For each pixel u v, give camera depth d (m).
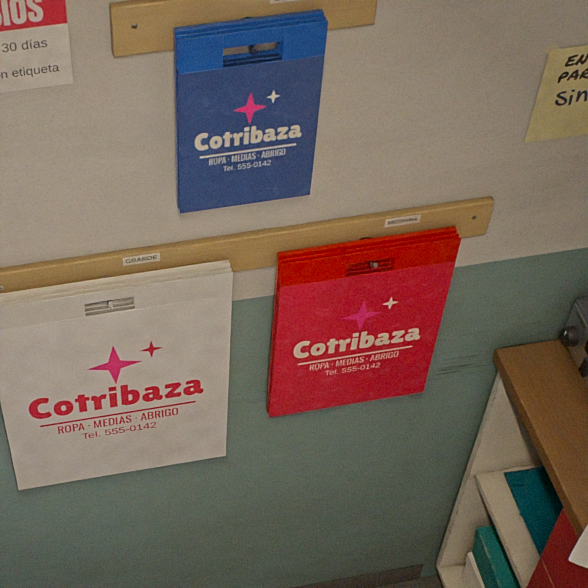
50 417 2.060
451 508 2.690
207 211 1.822
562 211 1.976
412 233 1.908
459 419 2.409
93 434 2.122
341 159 1.791
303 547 2.700
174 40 1.532
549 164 1.883
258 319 2.045
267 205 1.837
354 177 1.825
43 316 1.856
